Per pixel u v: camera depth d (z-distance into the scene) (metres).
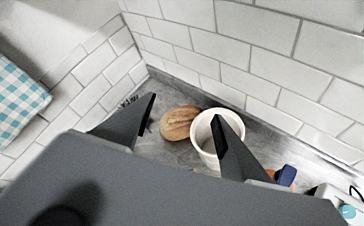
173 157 0.544
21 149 0.452
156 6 0.403
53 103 0.481
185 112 0.529
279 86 0.353
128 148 0.051
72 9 0.412
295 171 0.250
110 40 0.540
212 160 0.410
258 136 0.524
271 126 0.469
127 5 0.472
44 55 0.411
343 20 0.187
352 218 0.273
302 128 0.393
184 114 0.524
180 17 0.384
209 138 0.545
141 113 0.076
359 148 0.310
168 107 0.648
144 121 0.076
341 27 0.195
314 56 0.250
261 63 0.338
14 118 0.363
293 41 0.258
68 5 0.400
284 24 0.247
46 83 0.441
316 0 0.192
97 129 0.056
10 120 0.356
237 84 0.440
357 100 0.248
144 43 0.588
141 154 0.571
